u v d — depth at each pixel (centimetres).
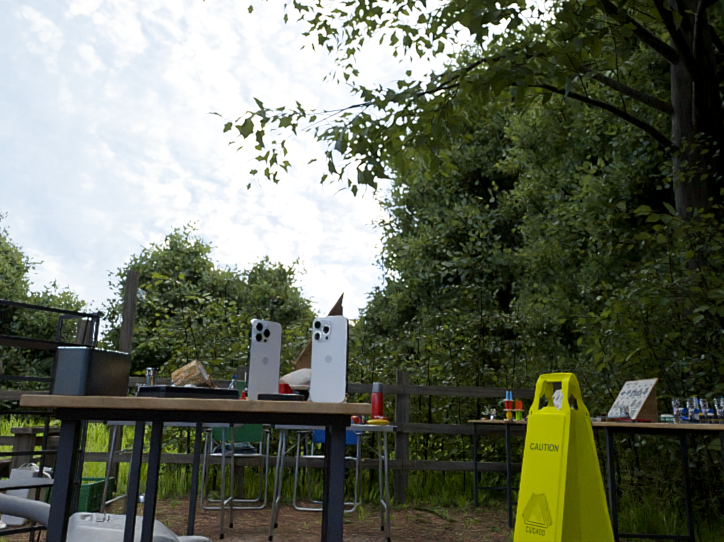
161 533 231.4
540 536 277.9
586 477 285.5
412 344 2018.6
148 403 107.9
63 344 322.3
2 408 2151.4
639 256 1278.8
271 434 688.8
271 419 115.2
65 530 111.9
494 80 526.5
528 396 656.2
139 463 204.7
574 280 1441.2
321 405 109.3
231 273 2246.9
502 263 1810.6
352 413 109.3
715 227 635.6
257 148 870.5
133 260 2182.8
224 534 435.7
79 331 650.1
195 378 123.2
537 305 1474.6
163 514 517.4
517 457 742.3
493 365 2074.4
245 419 115.0
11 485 301.5
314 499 621.4
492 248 1940.6
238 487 628.2
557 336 1643.6
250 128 599.7
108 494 553.3
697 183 650.2
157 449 173.2
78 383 109.4
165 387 110.8
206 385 124.4
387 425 472.6
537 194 1487.0
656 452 519.5
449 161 2030.5
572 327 1557.7
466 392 653.8
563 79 638.5
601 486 286.3
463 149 2130.5
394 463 636.4
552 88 659.0
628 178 1105.3
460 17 539.5
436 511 569.4
